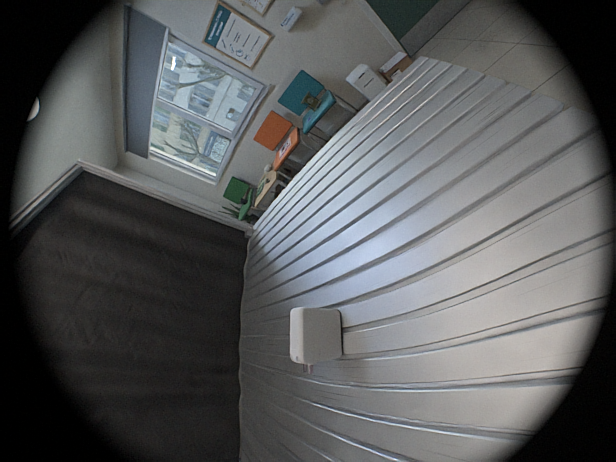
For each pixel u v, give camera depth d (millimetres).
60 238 294
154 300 438
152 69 1131
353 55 1356
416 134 256
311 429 206
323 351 216
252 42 1177
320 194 448
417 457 100
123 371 284
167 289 486
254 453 277
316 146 2256
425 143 239
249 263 697
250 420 343
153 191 546
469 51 807
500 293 115
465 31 849
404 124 283
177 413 307
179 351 408
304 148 2278
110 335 304
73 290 281
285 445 225
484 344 109
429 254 192
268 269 535
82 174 390
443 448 90
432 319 161
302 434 212
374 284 243
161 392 306
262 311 483
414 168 245
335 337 239
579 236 75
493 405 82
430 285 178
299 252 427
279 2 935
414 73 291
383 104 349
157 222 548
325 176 457
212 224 711
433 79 247
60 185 313
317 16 1051
